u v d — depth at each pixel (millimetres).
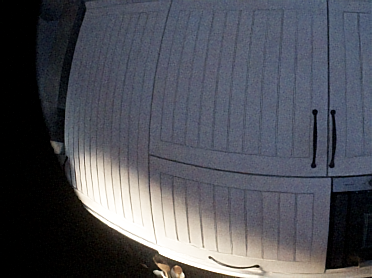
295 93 723
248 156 655
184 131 673
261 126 689
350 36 784
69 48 924
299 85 730
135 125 668
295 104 713
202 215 579
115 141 640
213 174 631
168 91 714
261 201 610
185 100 706
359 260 520
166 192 597
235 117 694
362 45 774
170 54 759
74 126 637
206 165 640
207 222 572
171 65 744
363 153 661
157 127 671
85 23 803
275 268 519
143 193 585
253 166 646
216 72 739
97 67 733
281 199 612
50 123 600
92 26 796
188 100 708
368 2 829
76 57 744
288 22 798
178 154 646
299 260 534
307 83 732
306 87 728
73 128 634
